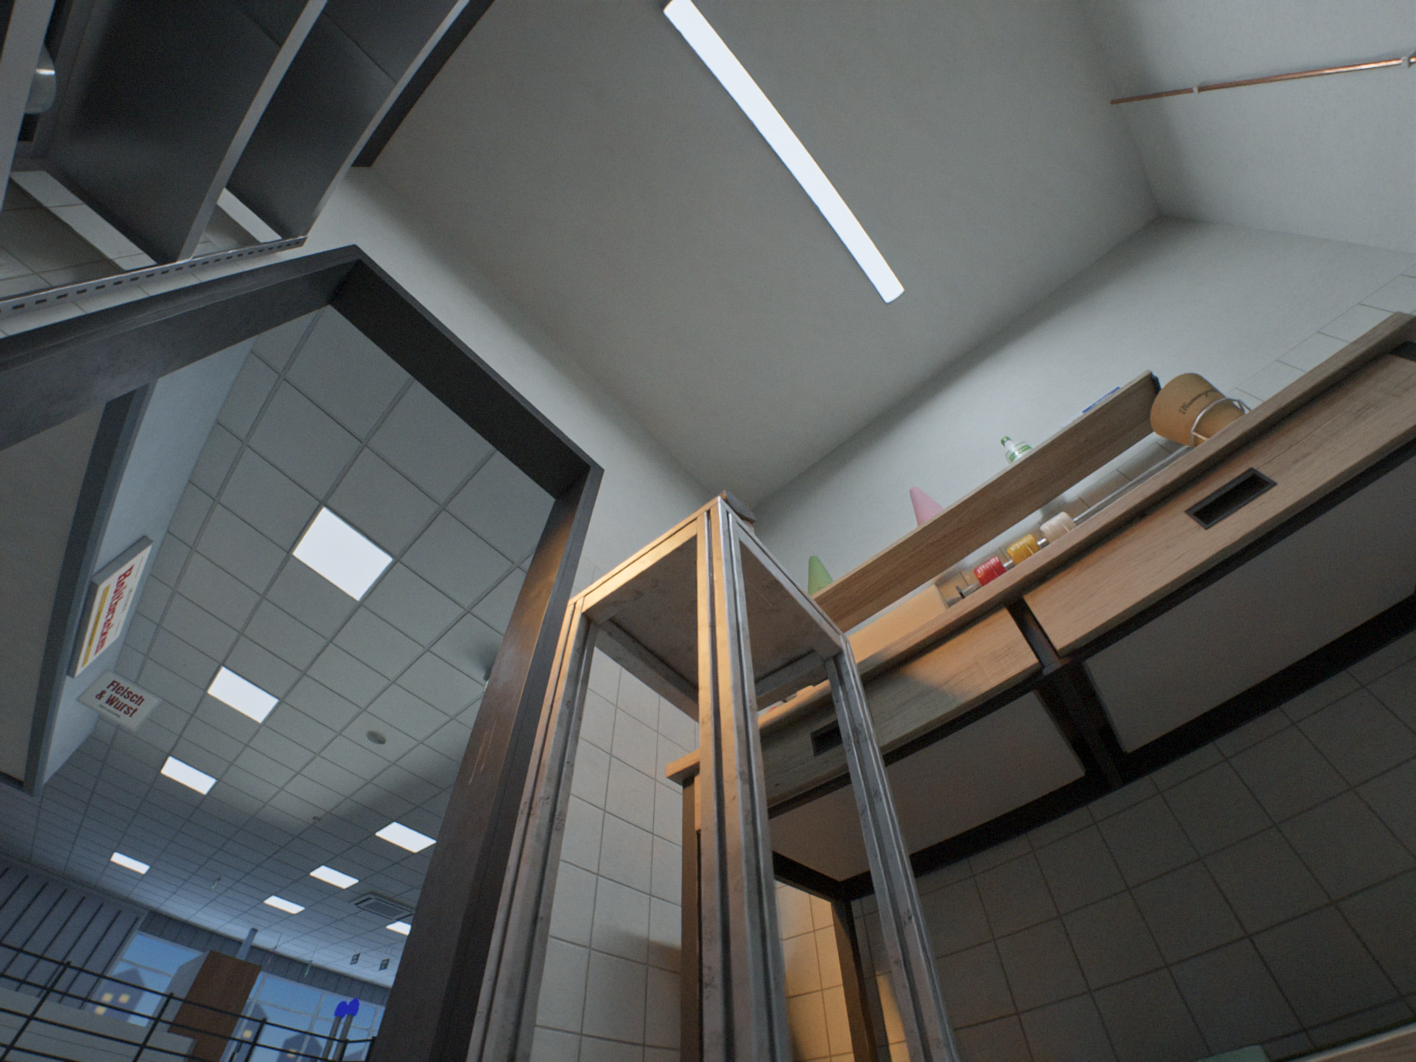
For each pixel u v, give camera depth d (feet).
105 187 2.653
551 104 6.072
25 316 2.215
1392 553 2.183
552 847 1.821
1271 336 4.443
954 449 7.025
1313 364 3.972
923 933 1.815
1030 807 3.609
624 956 3.165
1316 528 2.070
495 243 7.078
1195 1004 2.366
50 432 6.818
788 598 2.726
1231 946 2.414
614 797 3.972
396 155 6.279
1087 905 3.075
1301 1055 1.518
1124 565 2.377
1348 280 4.097
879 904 1.927
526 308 7.659
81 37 2.187
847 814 3.291
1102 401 4.672
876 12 5.503
